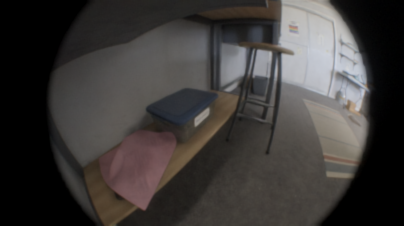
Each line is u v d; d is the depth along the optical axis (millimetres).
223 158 634
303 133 760
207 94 594
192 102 510
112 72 373
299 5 1174
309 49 1673
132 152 371
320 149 556
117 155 325
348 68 996
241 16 608
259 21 592
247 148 695
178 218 310
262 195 397
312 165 464
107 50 312
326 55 1414
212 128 564
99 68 308
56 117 131
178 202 386
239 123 945
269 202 352
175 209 350
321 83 1788
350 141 453
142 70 513
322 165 427
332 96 1617
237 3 106
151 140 472
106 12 57
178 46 665
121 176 262
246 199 394
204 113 538
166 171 341
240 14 568
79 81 232
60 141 124
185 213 338
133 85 492
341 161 351
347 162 299
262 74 1949
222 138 790
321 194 253
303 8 1163
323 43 1331
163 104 495
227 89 1523
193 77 888
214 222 301
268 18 531
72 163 164
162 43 558
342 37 769
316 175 386
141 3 78
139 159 351
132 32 201
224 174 535
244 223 281
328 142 583
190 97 560
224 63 1278
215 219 315
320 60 1590
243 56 1828
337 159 392
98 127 356
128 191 224
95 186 192
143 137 485
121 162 316
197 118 491
